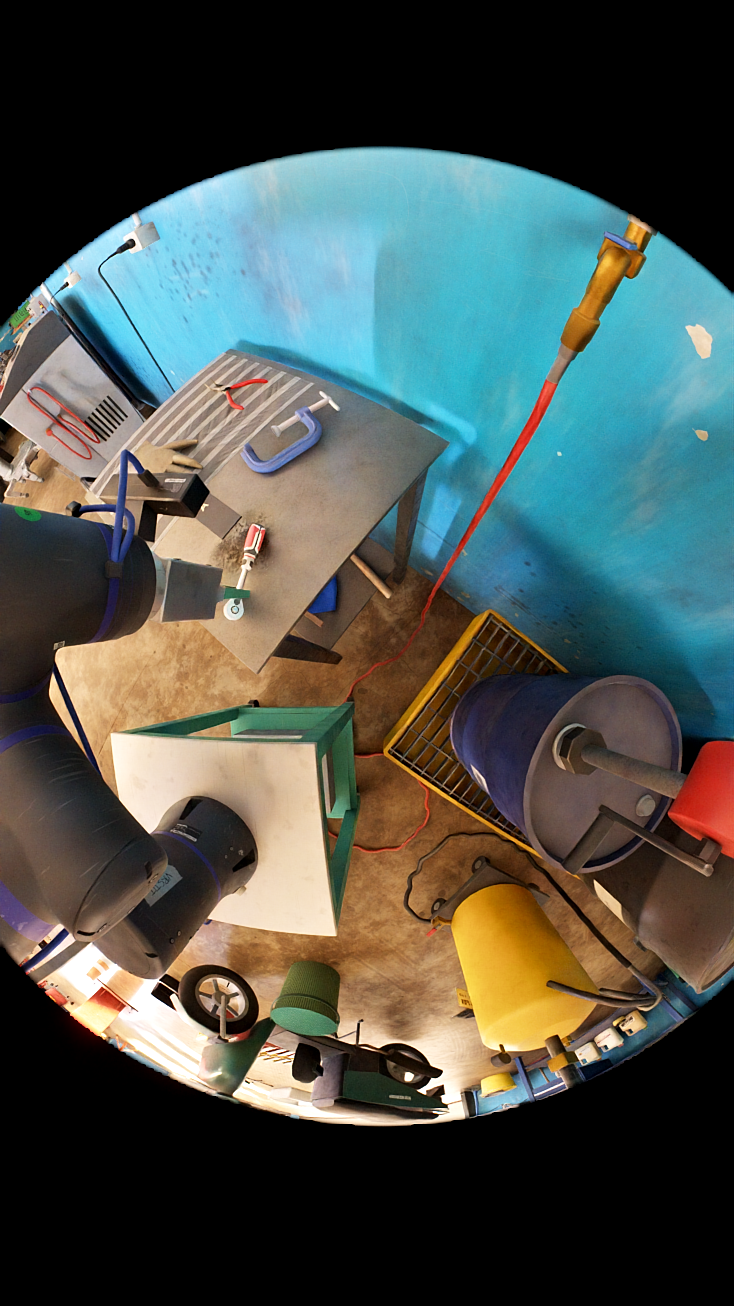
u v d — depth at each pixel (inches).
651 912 14.98
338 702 47.80
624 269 2.76
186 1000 25.85
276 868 17.46
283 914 16.95
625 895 19.27
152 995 33.63
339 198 5.06
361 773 46.46
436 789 39.71
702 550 12.01
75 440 37.59
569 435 13.35
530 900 33.91
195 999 27.22
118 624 7.40
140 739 18.51
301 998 31.04
